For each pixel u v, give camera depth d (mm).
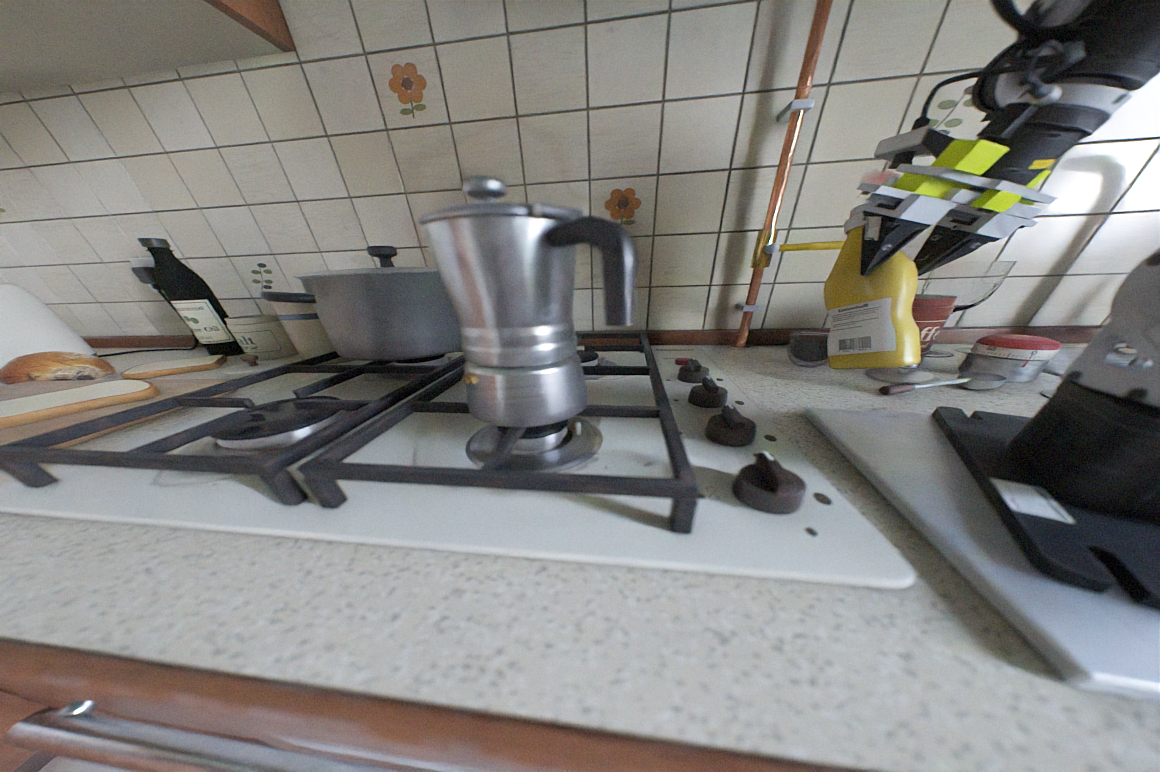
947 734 102
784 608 140
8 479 257
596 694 114
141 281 657
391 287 365
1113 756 96
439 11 417
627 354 545
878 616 136
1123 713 105
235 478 238
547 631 135
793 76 411
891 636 128
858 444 246
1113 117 397
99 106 522
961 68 391
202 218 602
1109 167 422
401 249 589
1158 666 108
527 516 191
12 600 157
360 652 130
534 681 118
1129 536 148
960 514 175
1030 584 137
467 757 102
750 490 186
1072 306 512
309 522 192
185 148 541
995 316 533
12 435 293
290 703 114
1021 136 237
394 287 366
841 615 137
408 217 558
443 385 319
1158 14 190
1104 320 519
